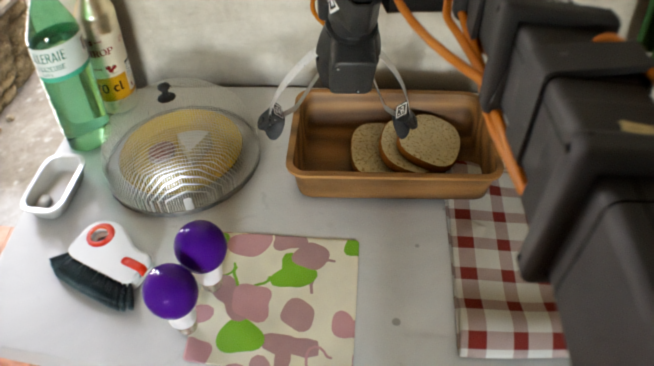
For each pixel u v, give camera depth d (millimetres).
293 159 671
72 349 531
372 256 627
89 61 710
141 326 557
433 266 613
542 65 154
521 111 172
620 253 102
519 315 537
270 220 672
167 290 466
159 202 698
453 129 757
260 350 536
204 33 834
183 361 526
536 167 160
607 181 114
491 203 677
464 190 662
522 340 515
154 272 478
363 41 440
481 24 237
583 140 115
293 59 866
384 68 876
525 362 514
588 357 112
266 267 616
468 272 599
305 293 588
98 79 793
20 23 2184
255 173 737
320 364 523
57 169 739
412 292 587
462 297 571
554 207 128
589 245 118
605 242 109
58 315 563
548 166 150
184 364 524
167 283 468
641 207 106
